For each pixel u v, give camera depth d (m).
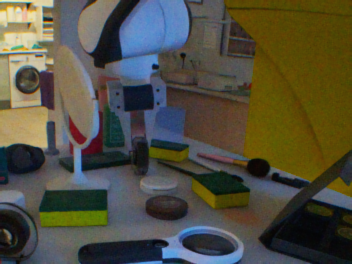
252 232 0.593
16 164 0.738
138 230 0.571
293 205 0.560
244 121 2.232
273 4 1.077
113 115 0.919
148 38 0.528
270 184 0.801
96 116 0.566
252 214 0.654
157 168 0.835
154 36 0.530
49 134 0.863
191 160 0.897
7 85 5.414
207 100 2.440
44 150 0.915
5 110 5.544
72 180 0.684
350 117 1.111
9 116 5.115
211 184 0.674
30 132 4.273
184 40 0.566
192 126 2.620
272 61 1.192
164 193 0.694
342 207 0.668
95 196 0.588
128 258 0.476
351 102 1.090
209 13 2.817
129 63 0.638
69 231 0.554
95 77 2.494
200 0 2.698
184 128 2.687
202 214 0.637
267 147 1.331
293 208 0.523
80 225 0.568
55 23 2.210
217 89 2.309
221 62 3.136
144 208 0.642
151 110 0.737
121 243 0.491
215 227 0.551
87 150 0.874
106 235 0.551
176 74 2.538
